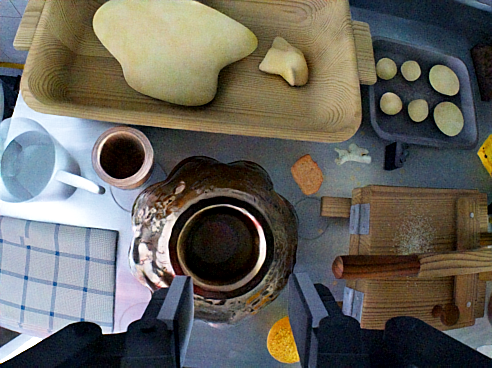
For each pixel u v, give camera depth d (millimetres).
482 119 562
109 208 500
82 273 459
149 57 493
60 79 526
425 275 343
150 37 483
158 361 63
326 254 480
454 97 575
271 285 401
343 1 516
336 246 484
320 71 543
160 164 525
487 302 436
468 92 561
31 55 469
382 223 422
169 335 88
